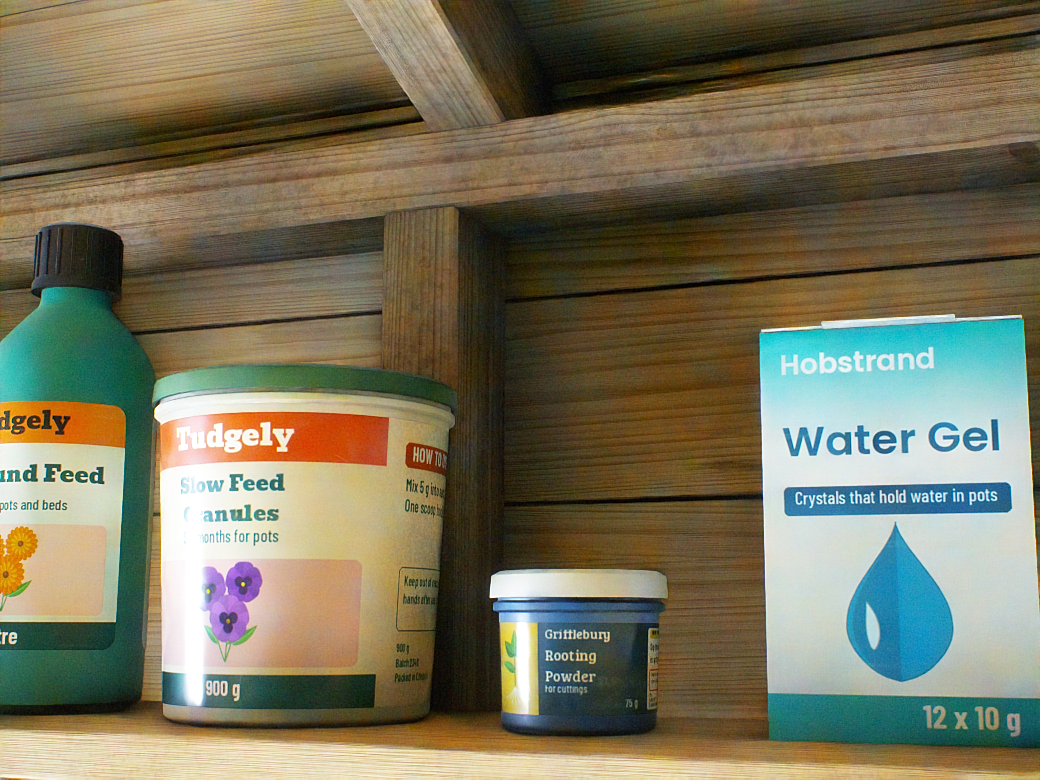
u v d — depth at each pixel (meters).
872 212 0.736
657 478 0.758
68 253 0.705
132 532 0.687
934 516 0.528
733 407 0.748
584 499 0.773
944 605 0.522
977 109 0.654
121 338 0.702
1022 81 0.648
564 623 0.551
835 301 0.736
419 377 0.620
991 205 0.714
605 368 0.779
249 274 0.879
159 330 0.913
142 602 0.694
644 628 0.562
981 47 0.728
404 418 0.615
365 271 0.847
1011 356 0.529
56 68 0.871
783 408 0.552
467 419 0.747
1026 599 0.514
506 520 0.788
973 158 0.669
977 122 0.653
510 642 0.565
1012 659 0.513
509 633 0.566
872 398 0.542
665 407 0.763
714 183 0.709
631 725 0.553
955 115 0.657
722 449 0.747
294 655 0.582
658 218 0.771
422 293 0.750
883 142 0.668
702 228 0.770
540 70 0.803
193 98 0.880
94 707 0.664
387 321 0.755
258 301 0.873
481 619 0.749
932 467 0.531
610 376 0.777
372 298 0.842
